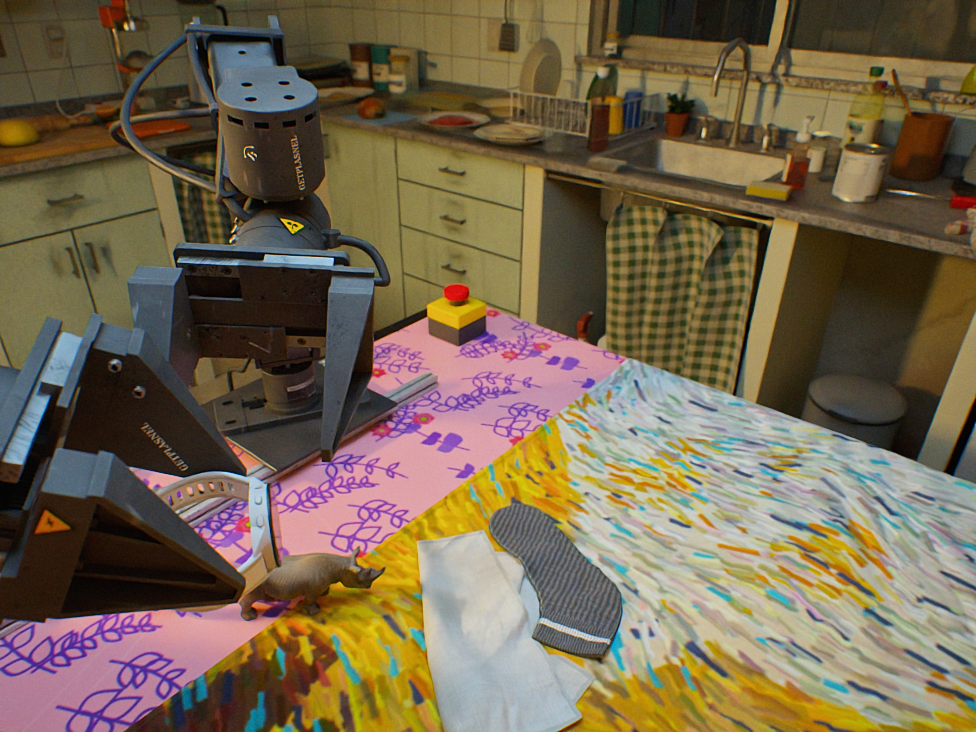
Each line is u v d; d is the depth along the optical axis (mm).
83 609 283
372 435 914
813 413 1983
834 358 2364
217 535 755
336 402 395
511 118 2446
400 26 3034
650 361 2113
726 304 1903
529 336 1156
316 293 428
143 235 2321
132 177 2233
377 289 2845
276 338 449
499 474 846
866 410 1885
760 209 1699
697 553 737
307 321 444
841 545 748
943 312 2101
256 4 2981
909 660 626
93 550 292
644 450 890
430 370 1059
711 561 727
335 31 3297
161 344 387
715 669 617
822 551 741
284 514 784
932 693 598
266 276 417
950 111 1913
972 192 1735
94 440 351
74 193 2119
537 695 590
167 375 352
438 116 2503
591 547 743
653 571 715
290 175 448
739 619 664
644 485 831
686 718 577
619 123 2200
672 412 965
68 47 2503
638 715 579
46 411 293
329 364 398
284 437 864
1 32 2349
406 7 2973
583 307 2577
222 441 377
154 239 2354
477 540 748
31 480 301
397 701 588
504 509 786
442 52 2942
